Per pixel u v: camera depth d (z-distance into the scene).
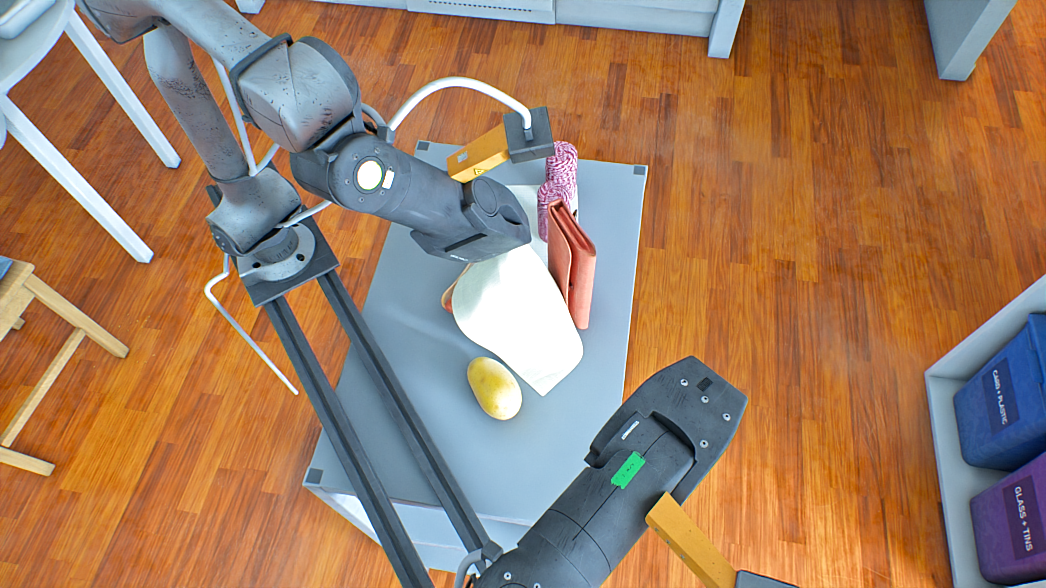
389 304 0.983
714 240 2.088
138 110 2.060
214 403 1.847
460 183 0.662
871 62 2.476
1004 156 2.236
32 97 2.471
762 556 1.619
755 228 2.108
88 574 1.629
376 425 0.890
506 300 0.830
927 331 1.915
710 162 2.249
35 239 2.142
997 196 2.153
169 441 1.794
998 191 2.163
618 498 0.484
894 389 1.828
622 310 0.970
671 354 1.894
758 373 1.860
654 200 2.172
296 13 2.684
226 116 2.402
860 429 1.773
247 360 1.911
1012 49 2.496
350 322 0.941
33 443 1.799
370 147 0.542
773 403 1.815
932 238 2.076
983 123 2.313
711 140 2.298
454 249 0.700
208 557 1.643
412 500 0.839
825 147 2.272
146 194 2.227
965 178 2.192
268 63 0.489
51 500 1.721
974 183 2.181
